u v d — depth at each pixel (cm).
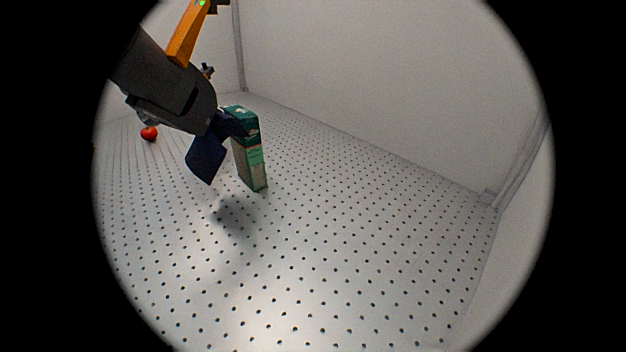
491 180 45.9
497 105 39.8
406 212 43.4
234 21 102.9
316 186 49.5
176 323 23.3
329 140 71.1
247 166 43.2
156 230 35.8
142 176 49.3
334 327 25.0
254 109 95.7
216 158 35.0
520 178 38.5
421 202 46.2
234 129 37.3
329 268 32.2
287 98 96.8
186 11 21.2
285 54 86.2
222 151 35.3
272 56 93.7
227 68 114.8
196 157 35.3
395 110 58.9
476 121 44.3
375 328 25.0
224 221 39.1
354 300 28.1
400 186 50.9
